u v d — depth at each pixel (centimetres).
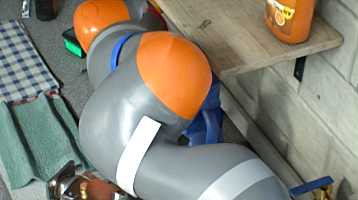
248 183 90.0
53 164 151.3
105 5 135.4
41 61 180.2
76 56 184.8
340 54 124.2
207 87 101.3
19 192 146.2
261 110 156.6
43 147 155.6
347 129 128.3
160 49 99.8
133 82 98.3
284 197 91.0
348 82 124.2
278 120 150.8
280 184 92.5
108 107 99.2
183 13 125.0
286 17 115.9
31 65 178.8
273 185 91.1
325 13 125.0
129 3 137.8
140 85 97.8
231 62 114.9
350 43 120.7
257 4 128.1
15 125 157.2
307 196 144.8
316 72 132.6
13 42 185.9
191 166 93.0
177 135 102.1
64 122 161.2
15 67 178.4
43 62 179.9
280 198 90.2
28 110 163.9
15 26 191.5
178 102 98.4
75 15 136.5
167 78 97.7
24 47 184.3
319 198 133.9
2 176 150.2
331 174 137.3
